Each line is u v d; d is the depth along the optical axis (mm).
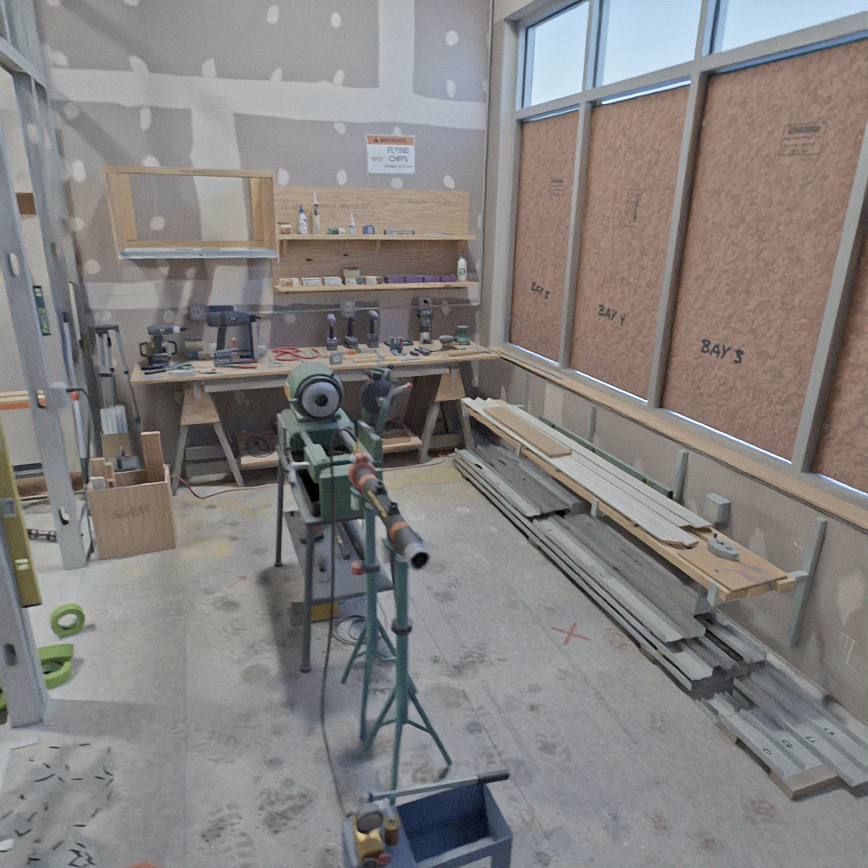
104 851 1816
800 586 2460
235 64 3909
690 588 3114
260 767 2097
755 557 2435
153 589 3056
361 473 2088
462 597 3036
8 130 3616
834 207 2367
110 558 3314
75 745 2169
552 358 4378
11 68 3217
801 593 2459
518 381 4558
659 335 3265
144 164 3905
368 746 2126
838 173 2339
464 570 3264
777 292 2636
